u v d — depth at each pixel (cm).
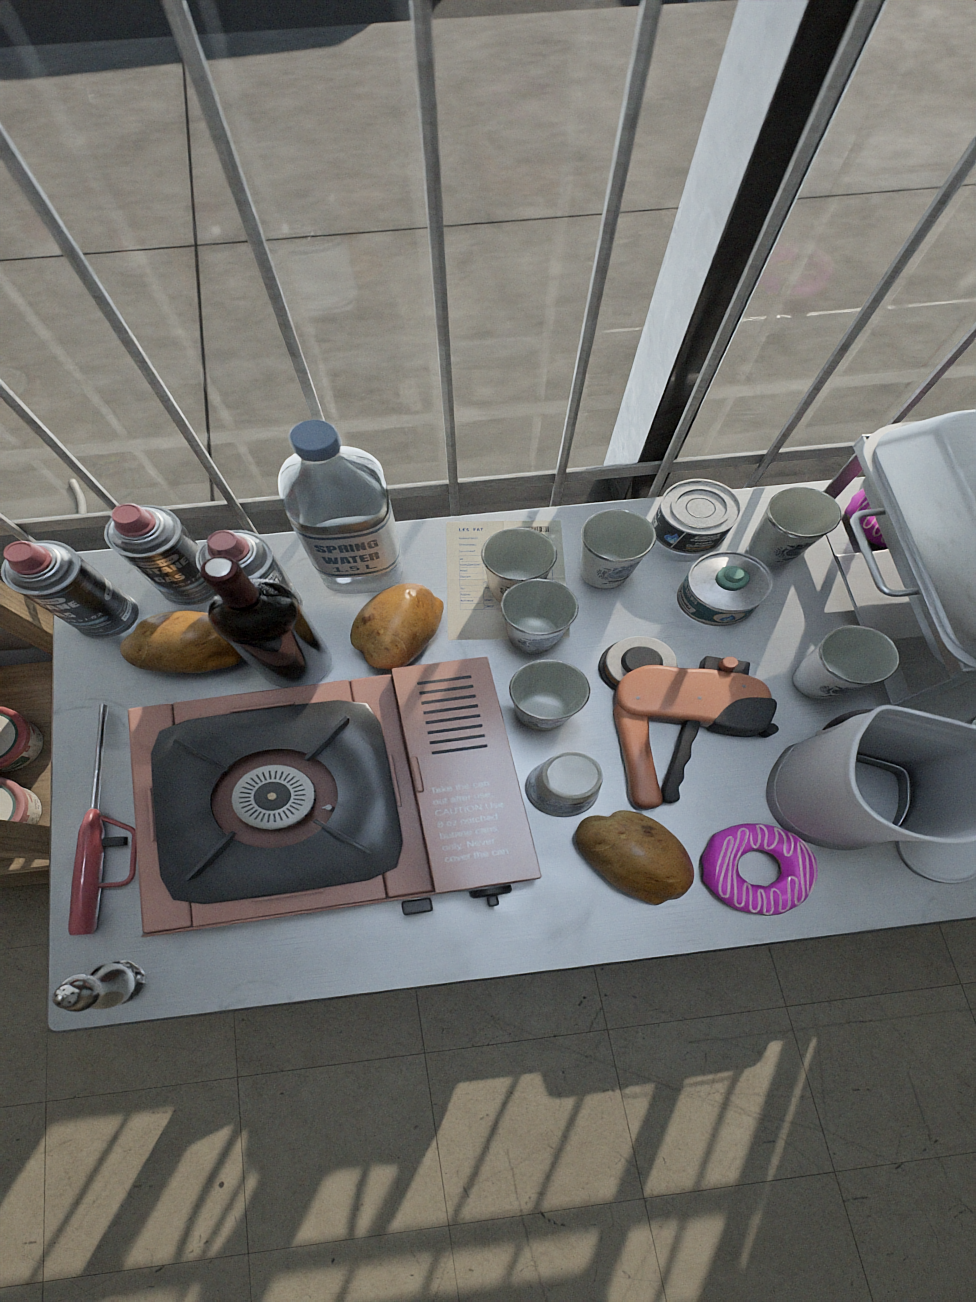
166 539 84.6
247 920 79.2
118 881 86.6
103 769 91.2
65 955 83.8
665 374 97.3
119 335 74.9
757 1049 155.4
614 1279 141.6
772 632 98.1
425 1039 155.7
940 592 77.3
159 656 89.9
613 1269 142.1
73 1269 141.6
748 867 87.7
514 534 91.6
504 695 94.9
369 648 91.0
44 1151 148.2
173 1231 143.8
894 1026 157.1
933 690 83.5
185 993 82.5
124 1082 152.5
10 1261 141.9
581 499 133.4
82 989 72.5
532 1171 147.6
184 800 83.3
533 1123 150.5
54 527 110.7
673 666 93.2
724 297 83.5
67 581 83.1
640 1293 140.9
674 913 85.8
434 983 83.1
